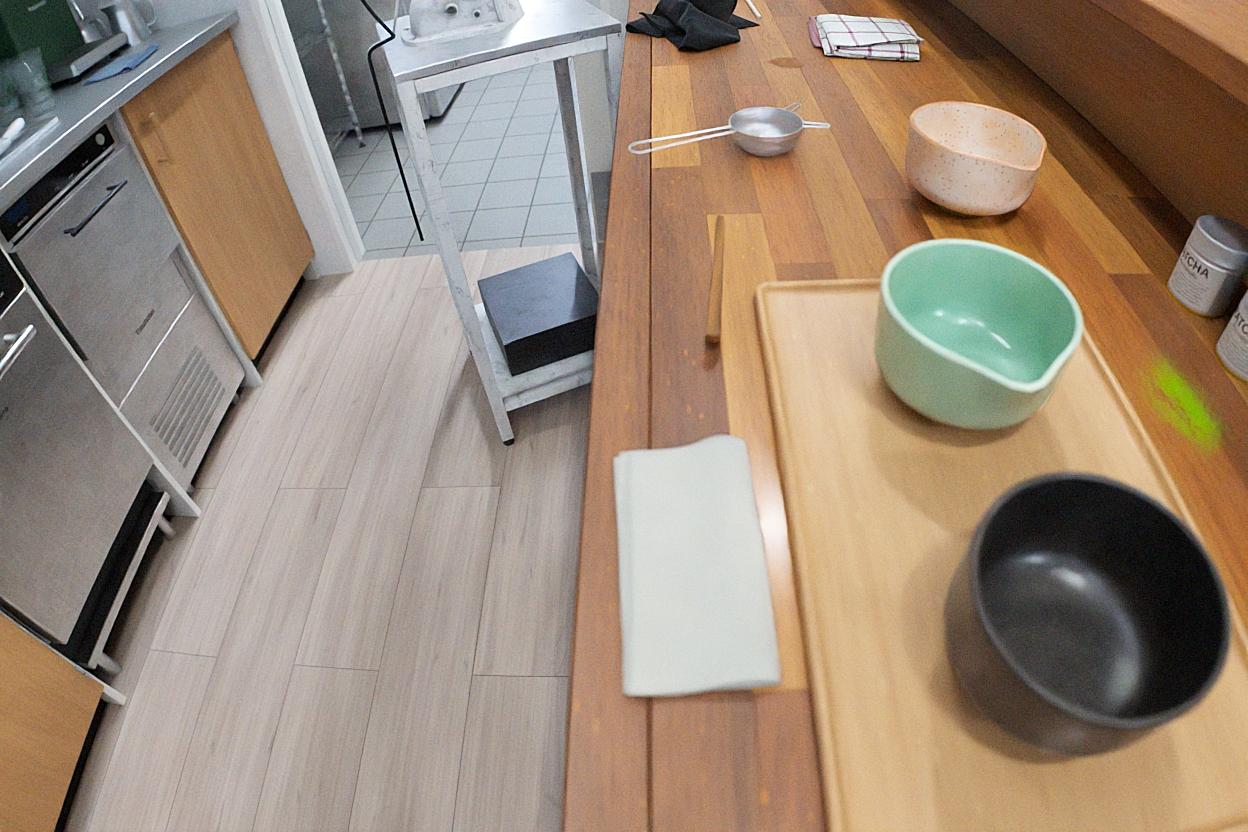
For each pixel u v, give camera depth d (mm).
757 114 740
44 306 1053
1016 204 536
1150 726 206
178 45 1332
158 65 1250
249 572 1390
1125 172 638
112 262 1217
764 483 396
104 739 1106
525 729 1148
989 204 531
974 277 427
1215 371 433
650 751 296
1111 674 276
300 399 1763
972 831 251
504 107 3021
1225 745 255
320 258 2122
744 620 327
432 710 1175
